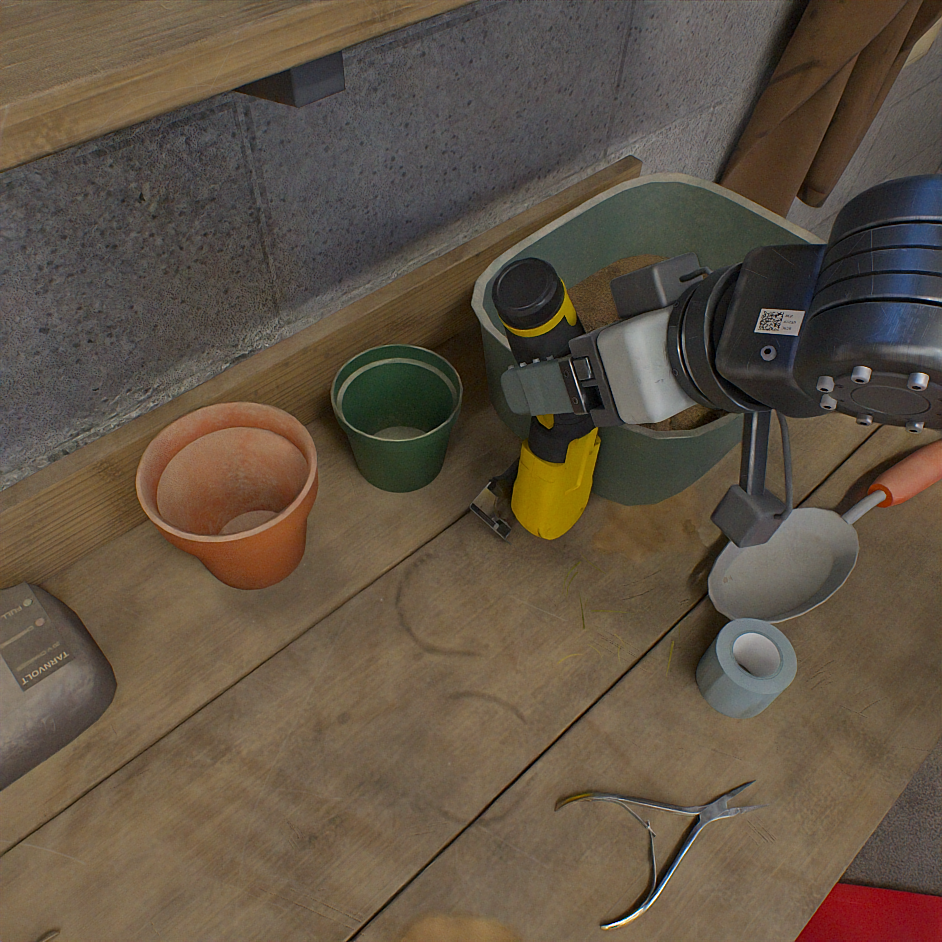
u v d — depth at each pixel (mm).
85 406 566
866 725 552
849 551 614
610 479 624
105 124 243
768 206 1058
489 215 754
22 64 234
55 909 465
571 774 524
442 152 655
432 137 637
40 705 482
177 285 555
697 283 365
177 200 513
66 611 544
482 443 692
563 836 500
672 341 359
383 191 636
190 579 600
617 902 479
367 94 565
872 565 632
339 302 687
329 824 500
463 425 704
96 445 562
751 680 516
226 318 606
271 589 598
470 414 712
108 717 535
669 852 497
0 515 525
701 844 501
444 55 592
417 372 648
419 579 608
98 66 235
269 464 594
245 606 588
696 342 342
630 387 369
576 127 761
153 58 241
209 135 499
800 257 323
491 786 518
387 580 607
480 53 615
